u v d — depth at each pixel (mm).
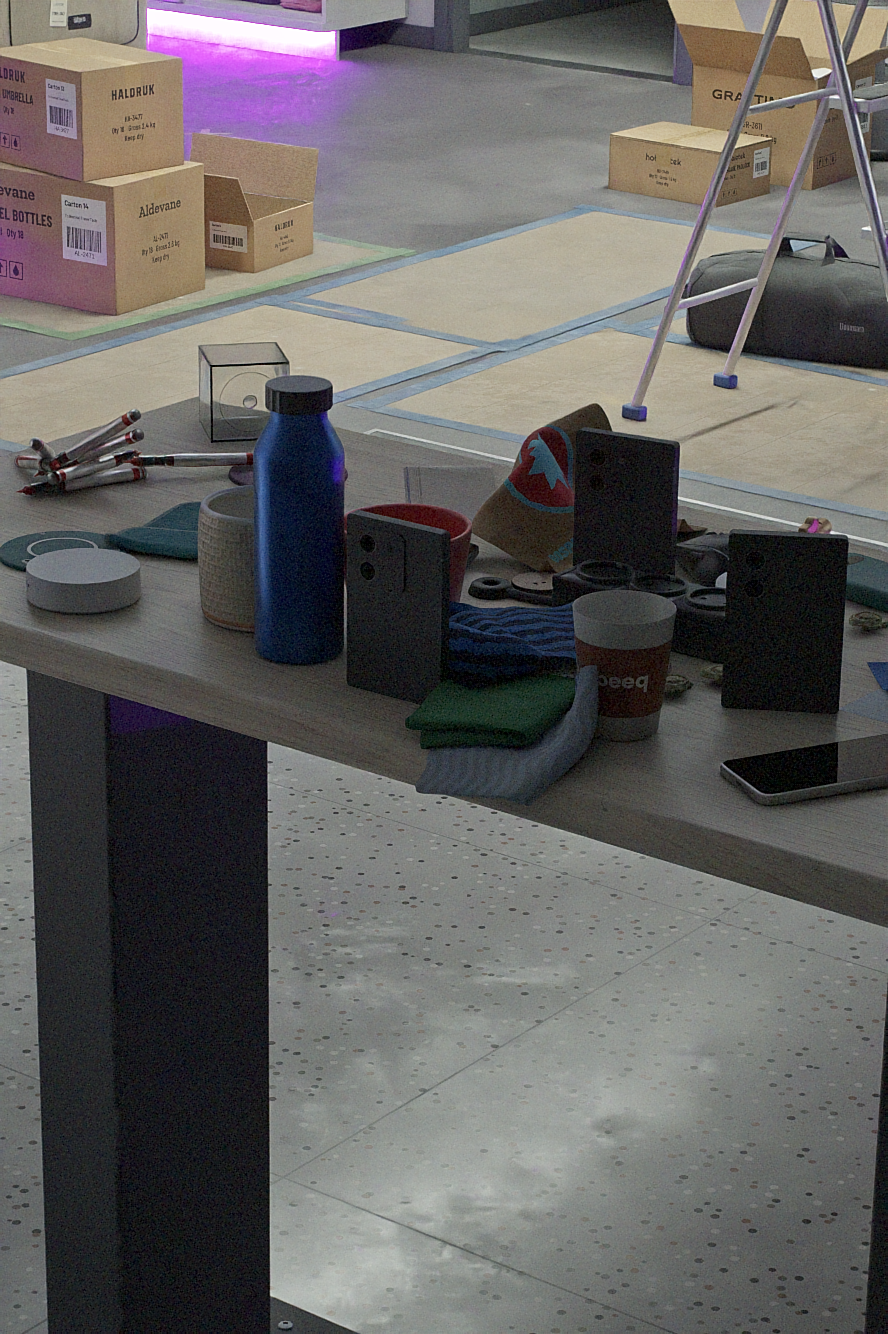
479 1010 4101
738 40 8766
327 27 10623
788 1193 3674
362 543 2429
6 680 5193
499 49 10955
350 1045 4004
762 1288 3480
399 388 6881
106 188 7343
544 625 2496
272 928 4323
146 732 2895
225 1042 3091
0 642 2608
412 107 9932
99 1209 3032
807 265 7108
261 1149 3177
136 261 7453
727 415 6715
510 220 8446
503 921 4354
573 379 6966
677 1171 3718
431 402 6778
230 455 2994
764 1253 3549
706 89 8957
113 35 8110
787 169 8879
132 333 7289
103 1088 2983
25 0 7881
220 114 9781
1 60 7476
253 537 2555
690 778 2311
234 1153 3142
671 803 2267
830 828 2229
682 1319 3419
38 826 2941
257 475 2483
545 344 7240
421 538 2396
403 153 9259
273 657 2519
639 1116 3841
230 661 2525
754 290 6803
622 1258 3535
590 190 8814
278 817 4680
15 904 4384
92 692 2850
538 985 4171
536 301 7614
